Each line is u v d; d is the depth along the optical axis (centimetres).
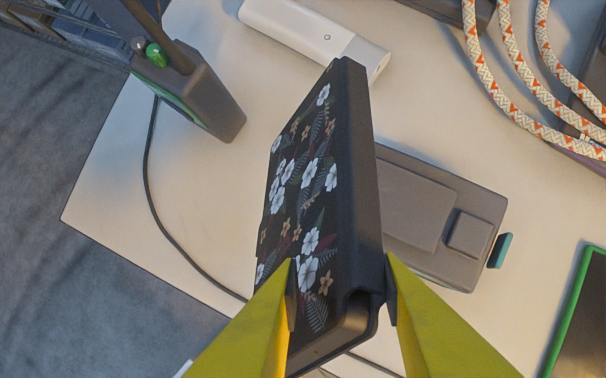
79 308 141.2
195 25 40.0
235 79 39.4
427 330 11.3
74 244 141.5
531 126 32.8
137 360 137.6
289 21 36.1
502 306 35.5
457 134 36.1
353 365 37.7
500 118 35.4
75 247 141.4
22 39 146.4
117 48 113.5
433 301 12.9
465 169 36.0
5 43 147.9
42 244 143.7
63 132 142.5
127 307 138.1
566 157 34.5
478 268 30.4
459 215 30.1
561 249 34.6
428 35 36.4
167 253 40.4
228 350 11.4
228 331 12.5
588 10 33.8
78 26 115.5
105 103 139.7
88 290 140.6
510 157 35.3
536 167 35.0
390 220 30.7
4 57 147.8
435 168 31.0
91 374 140.6
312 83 38.2
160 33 22.7
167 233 40.1
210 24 39.8
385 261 16.7
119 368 138.8
